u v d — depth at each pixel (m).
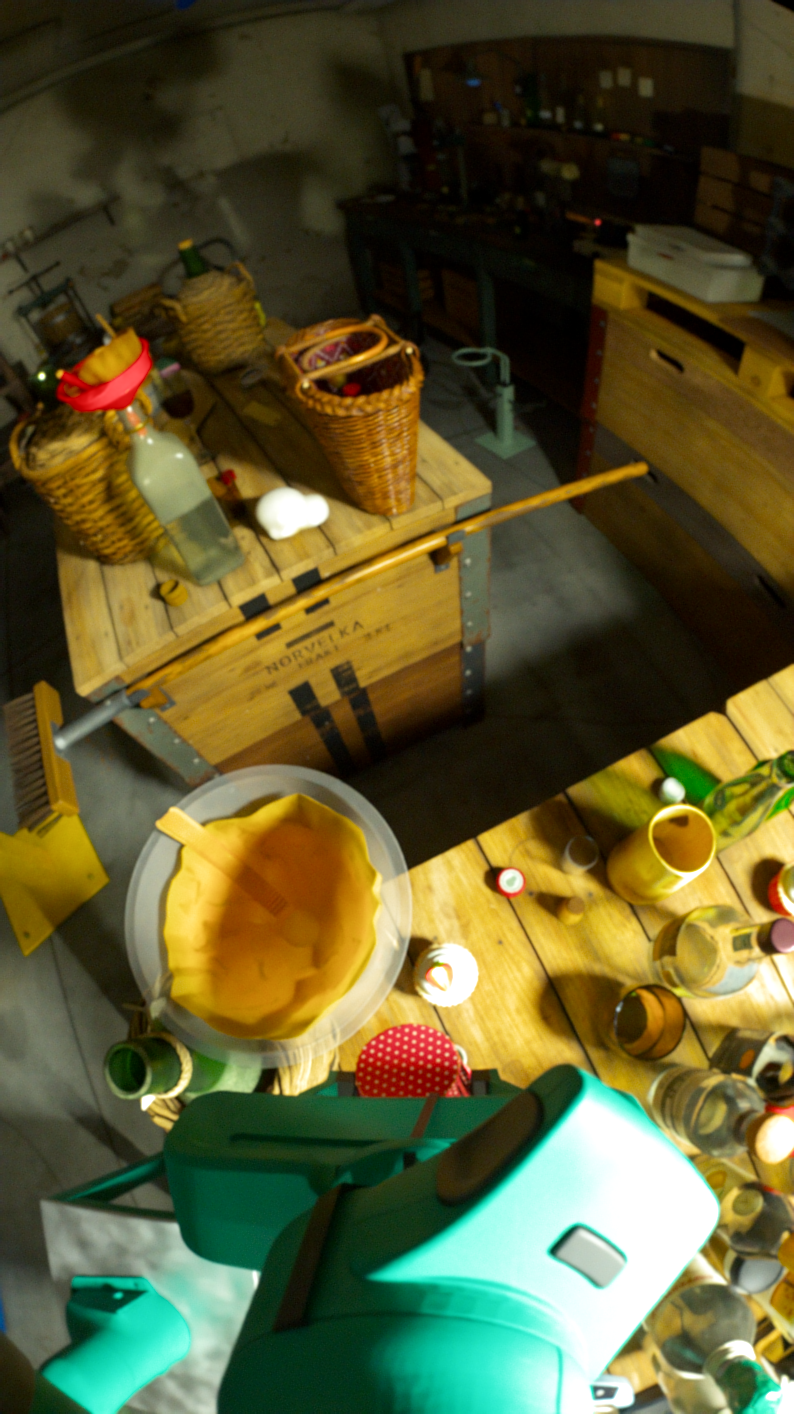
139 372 0.473
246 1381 0.074
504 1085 0.243
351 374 0.751
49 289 1.811
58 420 0.619
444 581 0.989
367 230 1.862
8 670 2.142
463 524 0.802
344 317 2.652
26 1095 1.543
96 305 2.041
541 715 1.571
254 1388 0.071
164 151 1.299
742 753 0.589
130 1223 0.651
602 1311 0.089
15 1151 1.492
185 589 0.838
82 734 0.844
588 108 0.726
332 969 0.283
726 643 1.413
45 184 1.210
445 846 1.517
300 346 0.629
